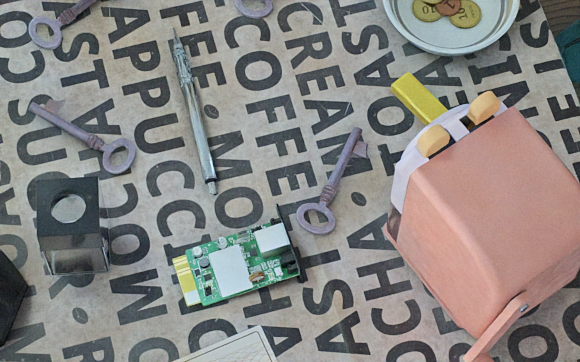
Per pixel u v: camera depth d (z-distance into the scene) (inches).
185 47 43.99
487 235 36.41
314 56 43.93
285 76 43.65
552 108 43.25
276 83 43.55
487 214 36.59
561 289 41.03
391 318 40.64
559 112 43.20
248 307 40.71
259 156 42.58
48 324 40.42
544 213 36.76
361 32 44.29
